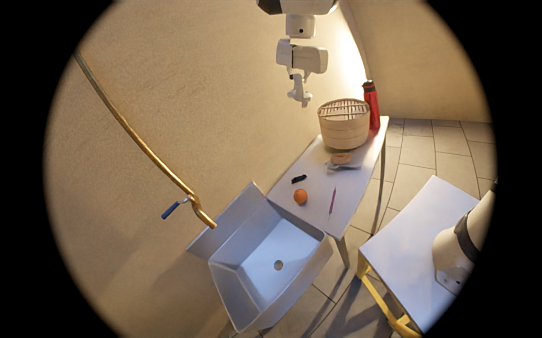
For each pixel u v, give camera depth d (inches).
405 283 6.78
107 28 6.23
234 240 22.02
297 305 28.53
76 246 7.38
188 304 18.43
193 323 19.29
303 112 28.16
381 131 21.43
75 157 7.56
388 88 55.74
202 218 12.73
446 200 8.59
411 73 41.45
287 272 19.00
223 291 14.80
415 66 37.87
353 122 18.66
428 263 6.56
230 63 17.11
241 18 15.84
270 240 25.64
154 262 14.62
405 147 46.97
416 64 36.92
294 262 19.86
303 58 12.54
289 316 26.74
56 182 6.04
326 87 32.20
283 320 26.34
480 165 19.61
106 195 10.42
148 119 12.60
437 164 32.50
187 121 15.59
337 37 33.23
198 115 16.29
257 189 23.38
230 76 17.63
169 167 15.18
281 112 24.56
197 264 19.14
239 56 17.60
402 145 48.70
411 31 28.86
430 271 6.02
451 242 5.05
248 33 17.32
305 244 21.51
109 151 10.25
